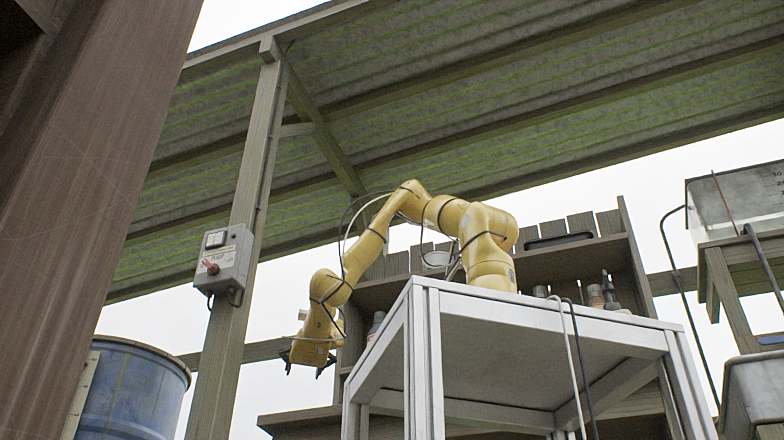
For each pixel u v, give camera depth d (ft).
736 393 4.393
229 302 5.473
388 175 9.938
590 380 3.816
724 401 4.853
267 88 7.340
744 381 4.269
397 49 8.189
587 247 6.796
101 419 7.148
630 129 9.476
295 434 5.232
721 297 6.490
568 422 4.010
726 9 8.041
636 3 7.886
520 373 3.753
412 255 8.356
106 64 0.511
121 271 11.490
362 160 9.636
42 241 0.413
